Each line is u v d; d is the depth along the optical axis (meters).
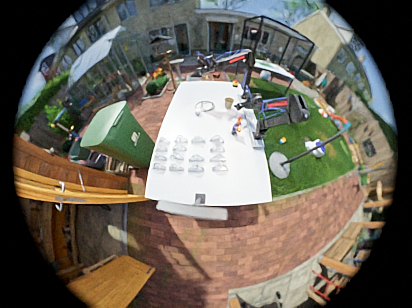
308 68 3.125
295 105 0.238
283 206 0.984
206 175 0.533
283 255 0.644
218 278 0.600
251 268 0.635
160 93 2.102
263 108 0.433
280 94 2.102
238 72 2.807
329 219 0.687
